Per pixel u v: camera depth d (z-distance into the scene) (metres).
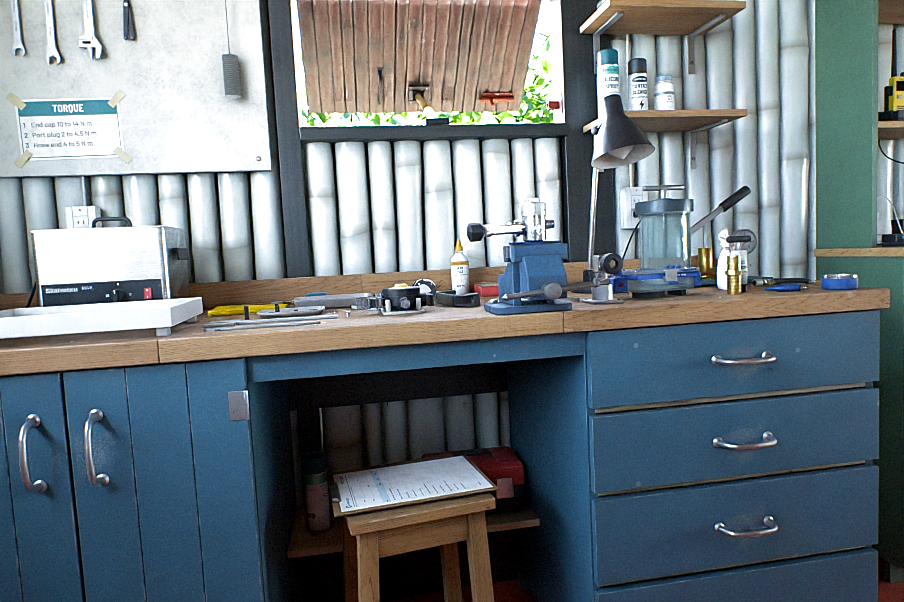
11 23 1.457
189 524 1.018
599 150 1.392
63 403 0.975
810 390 1.226
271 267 1.625
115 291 1.268
